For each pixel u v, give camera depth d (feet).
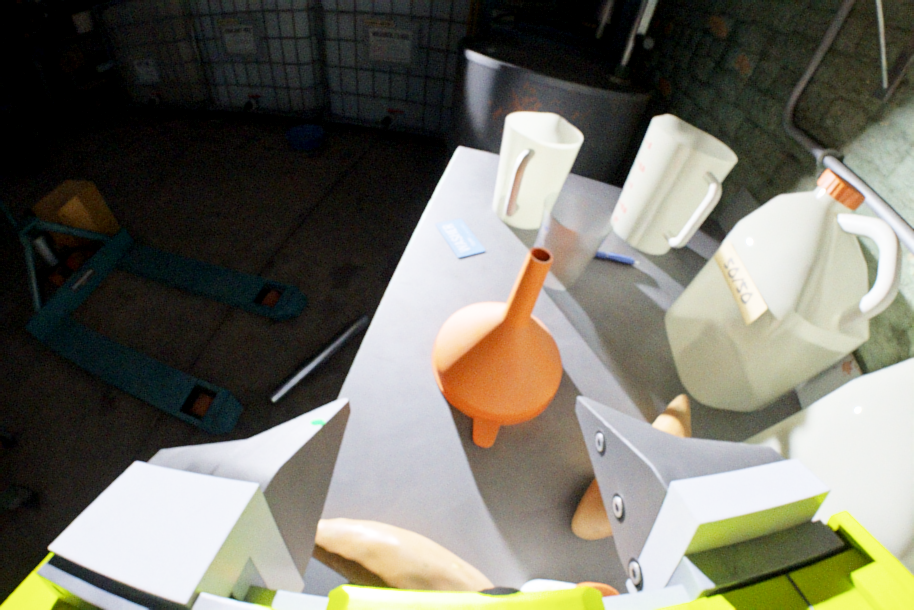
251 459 0.242
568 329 1.362
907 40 0.810
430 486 0.928
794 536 0.170
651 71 4.148
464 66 2.597
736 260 1.014
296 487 0.259
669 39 3.646
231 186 6.479
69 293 3.735
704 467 0.220
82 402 3.269
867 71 1.057
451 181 1.972
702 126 2.728
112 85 8.986
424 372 1.163
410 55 6.486
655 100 3.913
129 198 5.949
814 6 1.360
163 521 0.165
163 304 4.425
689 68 3.060
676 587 0.172
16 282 4.147
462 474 0.961
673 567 0.185
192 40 6.634
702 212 1.361
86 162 6.827
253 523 0.194
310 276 5.142
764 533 0.177
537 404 1.062
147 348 3.938
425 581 0.638
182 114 8.902
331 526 0.731
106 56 10.191
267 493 0.215
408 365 1.172
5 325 3.604
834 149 1.310
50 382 3.298
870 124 1.076
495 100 2.501
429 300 1.369
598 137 2.538
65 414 3.113
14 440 2.677
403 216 6.365
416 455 0.981
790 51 1.605
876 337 1.007
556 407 1.135
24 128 5.358
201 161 7.063
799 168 1.568
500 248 1.629
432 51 6.451
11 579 1.821
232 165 7.022
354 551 0.679
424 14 5.891
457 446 1.014
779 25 1.693
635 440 0.275
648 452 0.250
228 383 3.858
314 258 5.398
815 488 0.171
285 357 4.213
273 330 4.441
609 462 0.305
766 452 0.223
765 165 1.874
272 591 0.176
